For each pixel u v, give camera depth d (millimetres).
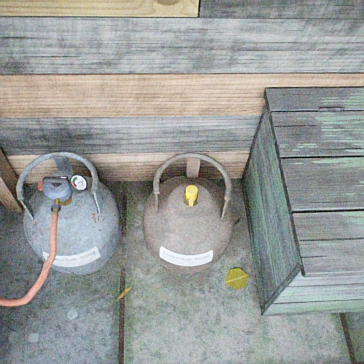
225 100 965
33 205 976
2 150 1088
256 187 1071
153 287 1119
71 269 1014
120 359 1023
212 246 973
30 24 760
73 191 882
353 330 1085
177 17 768
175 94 938
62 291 1101
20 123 998
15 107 945
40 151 1101
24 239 1173
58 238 937
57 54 824
